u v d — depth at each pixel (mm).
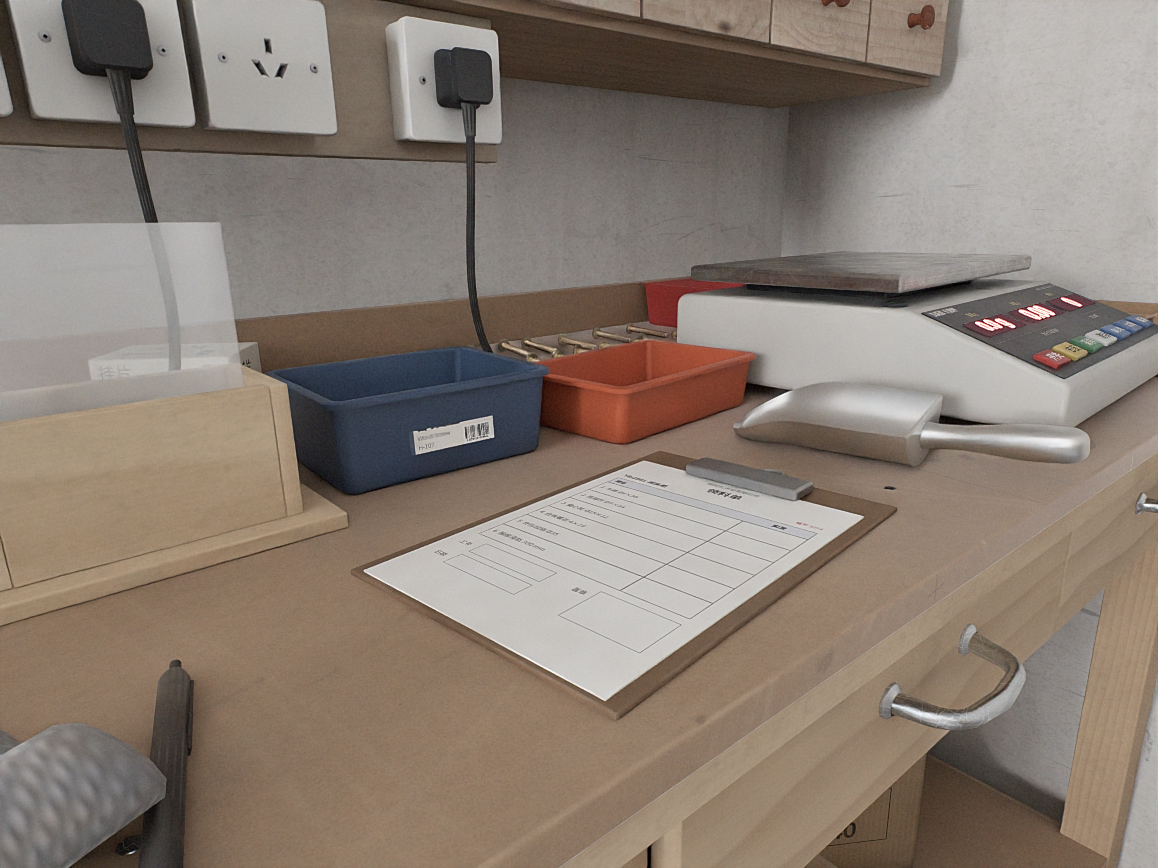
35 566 335
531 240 1024
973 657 508
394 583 340
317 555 379
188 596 340
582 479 479
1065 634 1143
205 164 755
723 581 337
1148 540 763
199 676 281
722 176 1242
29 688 277
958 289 698
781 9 821
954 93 1114
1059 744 1182
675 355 694
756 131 1274
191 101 494
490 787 224
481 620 308
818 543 373
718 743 258
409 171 892
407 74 582
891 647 339
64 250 696
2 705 268
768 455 520
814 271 623
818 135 1286
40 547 335
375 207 875
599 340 996
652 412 556
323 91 544
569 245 1067
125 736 250
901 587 337
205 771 233
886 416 532
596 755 236
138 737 249
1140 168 968
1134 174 974
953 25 1098
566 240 1062
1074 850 1068
